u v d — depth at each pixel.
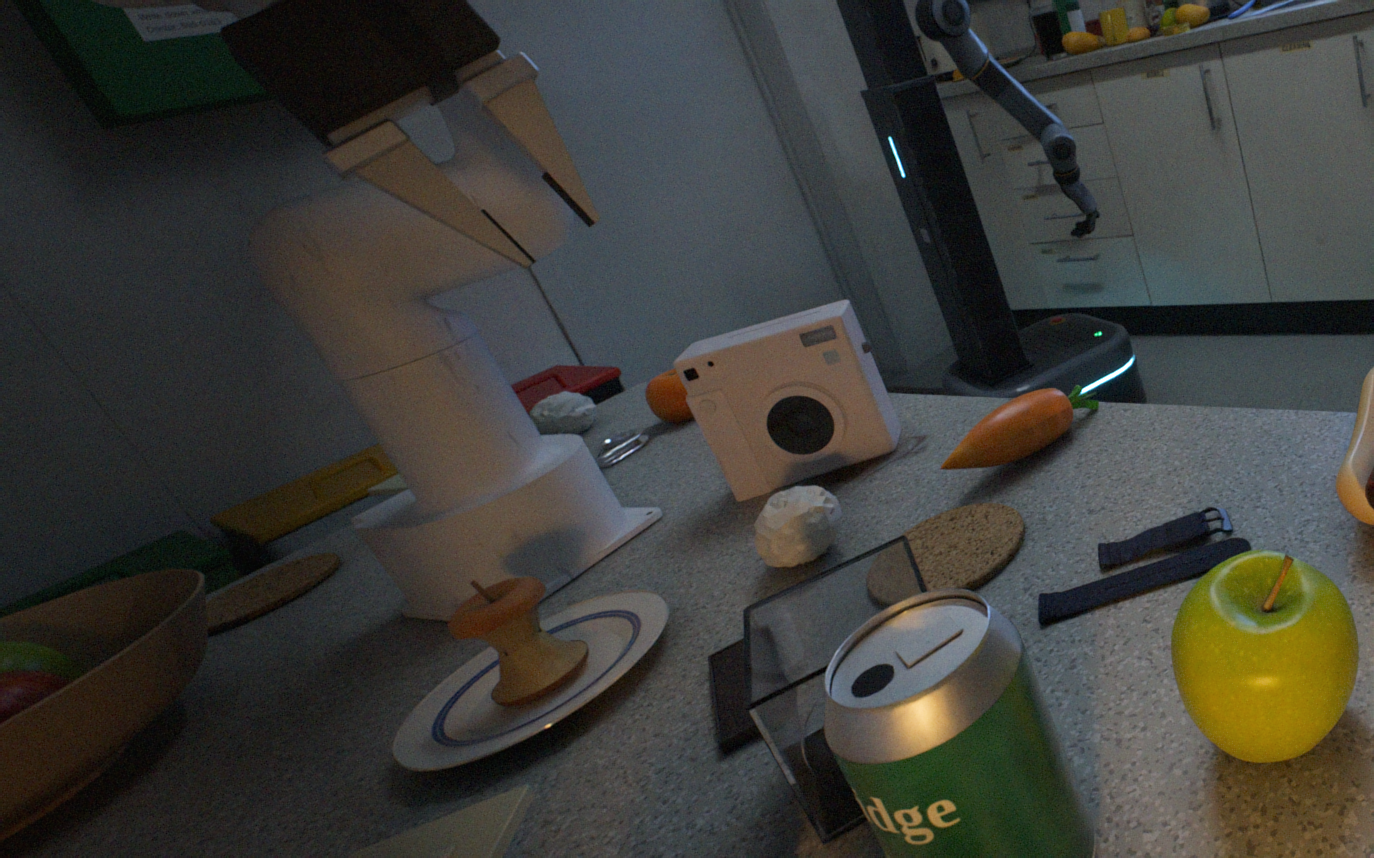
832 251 3.110
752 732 0.439
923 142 1.995
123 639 0.628
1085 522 0.554
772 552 0.559
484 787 0.454
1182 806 0.346
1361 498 0.445
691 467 0.791
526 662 0.501
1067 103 2.676
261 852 0.447
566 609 0.576
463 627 0.478
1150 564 0.493
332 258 0.551
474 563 0.608
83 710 0.500
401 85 0.416
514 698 0.496
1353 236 2.424
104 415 1.655
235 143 1.794
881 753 0.261
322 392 1.908
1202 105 2.463
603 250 2.513
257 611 0.707
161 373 1.714
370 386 0.576
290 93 0.391
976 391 2.193
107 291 1.657
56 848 0.489
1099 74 2.576
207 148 1.762
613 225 2.534
